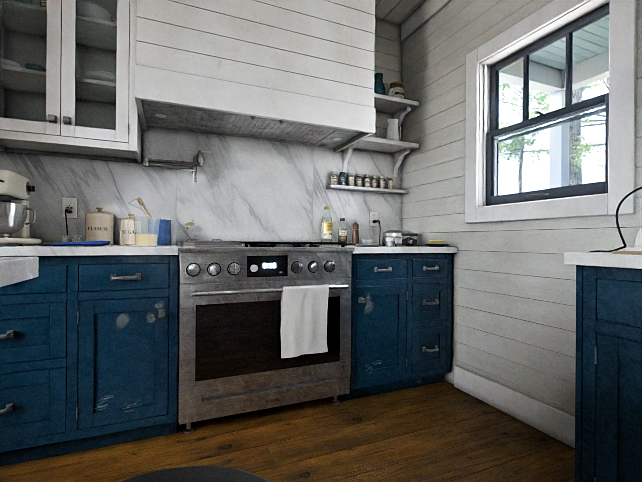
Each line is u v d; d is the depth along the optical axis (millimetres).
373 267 2133
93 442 1627
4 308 1444
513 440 1720
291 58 1989
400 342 2211
